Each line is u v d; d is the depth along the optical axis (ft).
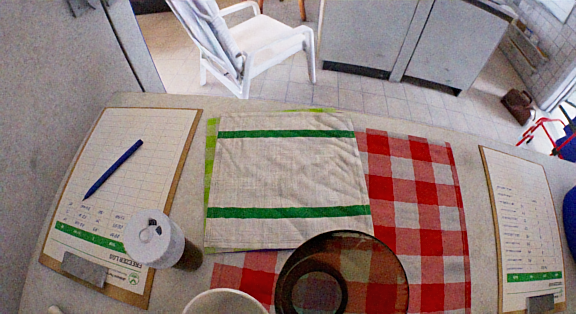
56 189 1.151
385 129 1.249
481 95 5.862
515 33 6.720
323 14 4.704
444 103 5.541
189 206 1.017
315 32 7.099
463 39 4.243
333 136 1.198
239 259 0.897
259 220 0.971
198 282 0.846
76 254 0.847
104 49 1.400
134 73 1.851
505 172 1.083
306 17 7.683
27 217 0.911
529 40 5.674
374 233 0.945
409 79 5.986
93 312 0.729
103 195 1.016
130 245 0.556
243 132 1.210
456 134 1.243
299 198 1.020
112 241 0.899
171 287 0.828
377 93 5.614
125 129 1.235
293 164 1.110
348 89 5.656
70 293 0.755
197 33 3.993
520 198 0.987
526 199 0.980
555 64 4.748
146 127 1.239
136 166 1.106
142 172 1.089
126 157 1.112
